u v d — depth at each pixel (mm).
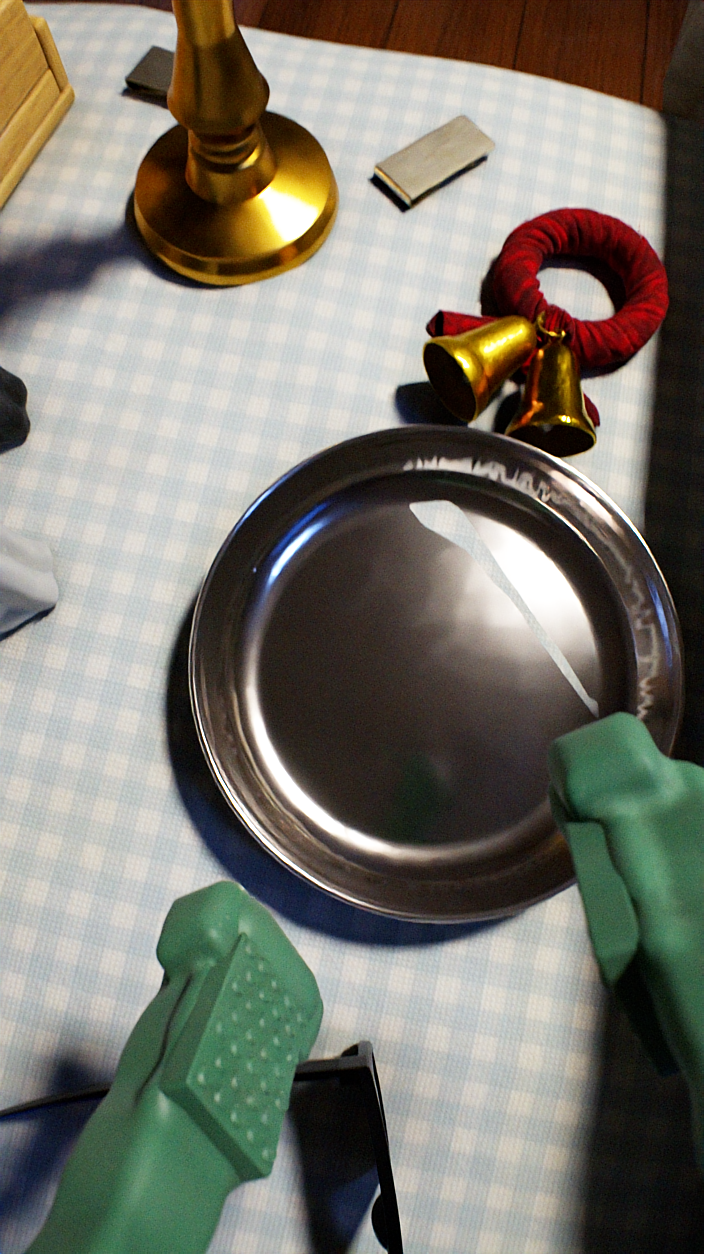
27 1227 207
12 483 259
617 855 84
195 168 255
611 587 246
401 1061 220
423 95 300
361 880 217
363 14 989
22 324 273
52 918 227
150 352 271
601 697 242
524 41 983
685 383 272
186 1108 89
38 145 286
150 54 292
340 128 297
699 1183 212
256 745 235
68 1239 73
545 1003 224
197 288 277
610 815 91
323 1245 209
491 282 281
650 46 989
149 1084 90
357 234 283
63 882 230
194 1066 90
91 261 280
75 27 311
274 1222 210
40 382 268
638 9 1006
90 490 259
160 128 293
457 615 247
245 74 220
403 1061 220
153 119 294
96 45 305
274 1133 97
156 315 275
